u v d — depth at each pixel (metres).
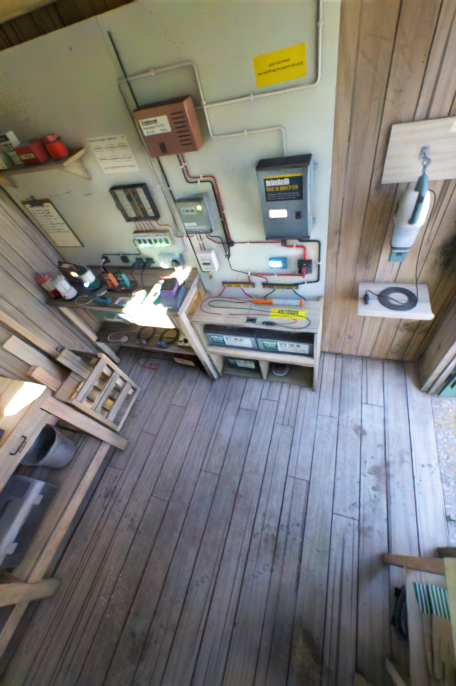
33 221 1.754
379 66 0.849
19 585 1.371
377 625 1.241
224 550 1.524
